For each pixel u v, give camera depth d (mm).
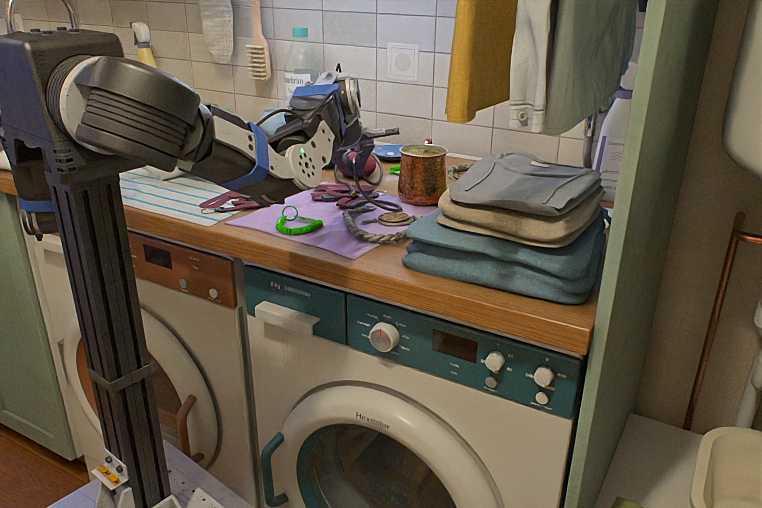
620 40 894
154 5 1824
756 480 1184
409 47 1484
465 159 1501
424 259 955
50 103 694
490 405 994
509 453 1009
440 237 931
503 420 992
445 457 1024
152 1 1825
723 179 1264
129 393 916
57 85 684
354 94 989
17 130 757
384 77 1544
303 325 1094
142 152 639
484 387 983
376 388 1115
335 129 947
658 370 1472
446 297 908
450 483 1029
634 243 866
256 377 1254
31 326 1577
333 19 1557
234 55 1746
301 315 1113
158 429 974
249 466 1373
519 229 882
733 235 1149
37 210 951
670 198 1172
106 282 841
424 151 1249
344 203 1197
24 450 1922
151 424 970
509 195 906
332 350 1123
